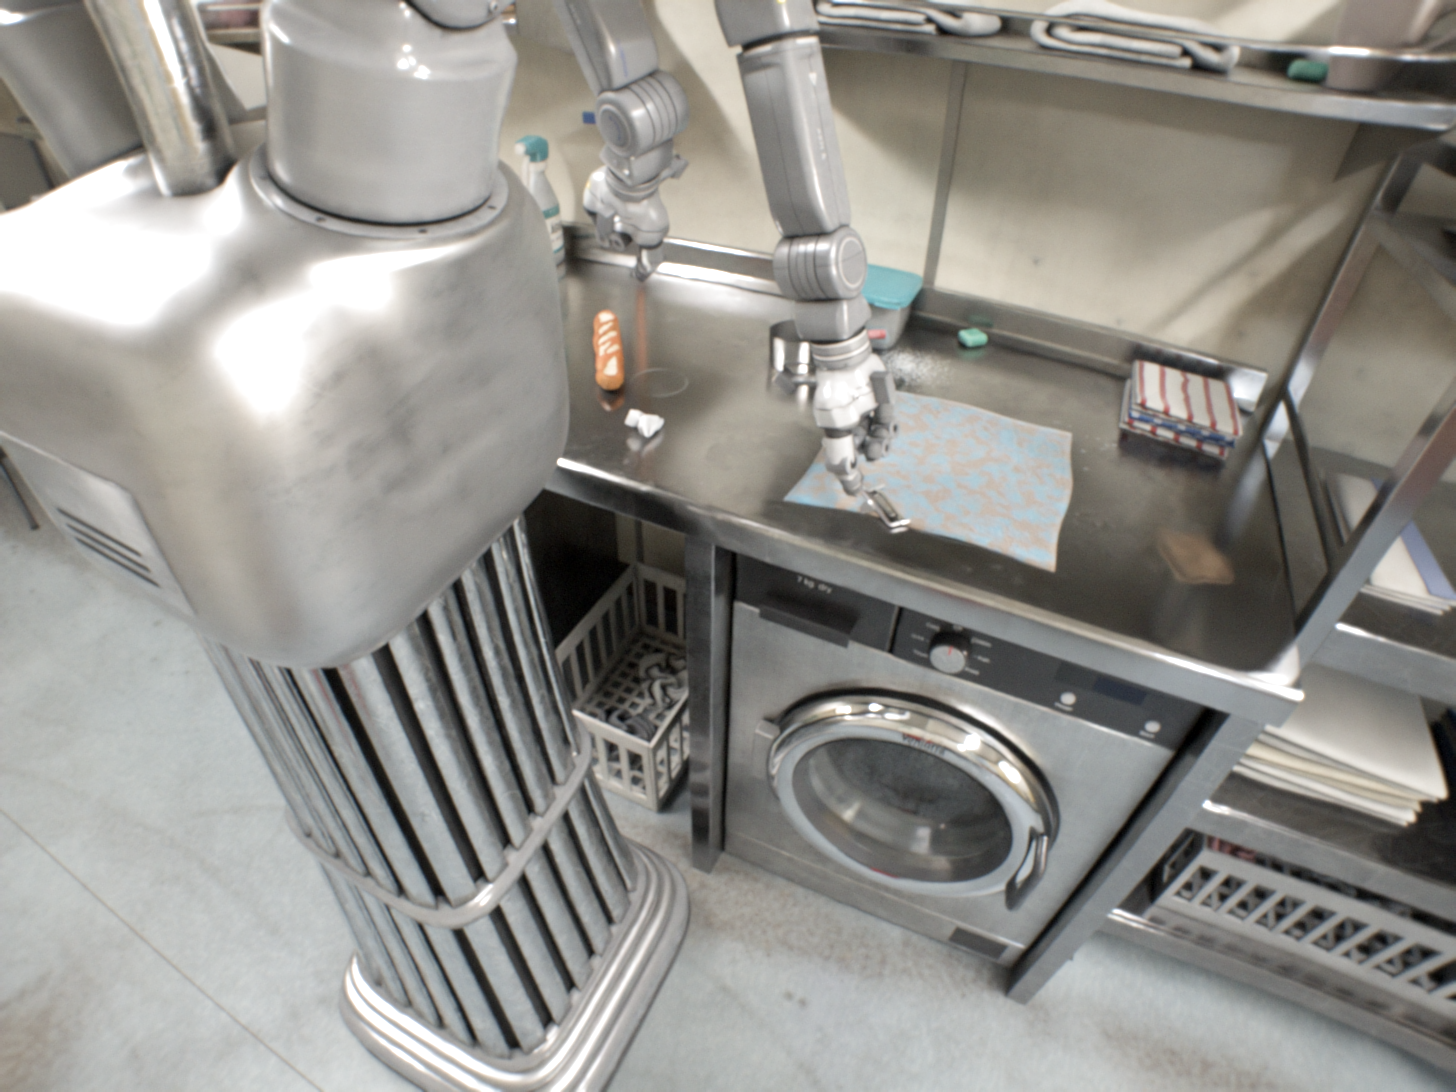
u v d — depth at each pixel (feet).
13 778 5.008
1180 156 3.153
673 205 4.497
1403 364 3.164
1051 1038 3.924
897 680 3.223
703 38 3.816
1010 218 3.686
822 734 3.407
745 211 4.322
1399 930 3.314
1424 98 2.113
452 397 1.557
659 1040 3.958
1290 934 3.808
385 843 2.243
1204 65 2.416
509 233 1.492
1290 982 3.571
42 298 1.148
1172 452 3.191
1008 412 3.406
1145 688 2.646
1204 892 3.787
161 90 1.256
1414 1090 3.671
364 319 1.297
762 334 3.968
